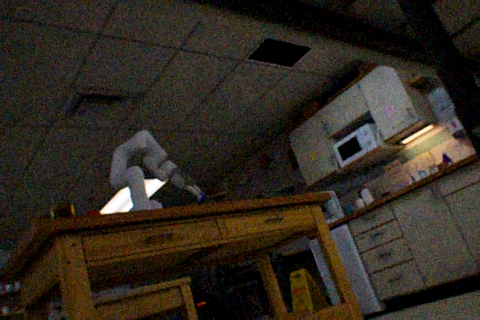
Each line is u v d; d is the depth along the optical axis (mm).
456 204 3231
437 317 2488
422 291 3528
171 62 3354
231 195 6215
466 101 321
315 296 4236
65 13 2576
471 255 3155
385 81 3954
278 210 2283
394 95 3888
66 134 3856
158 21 2888
